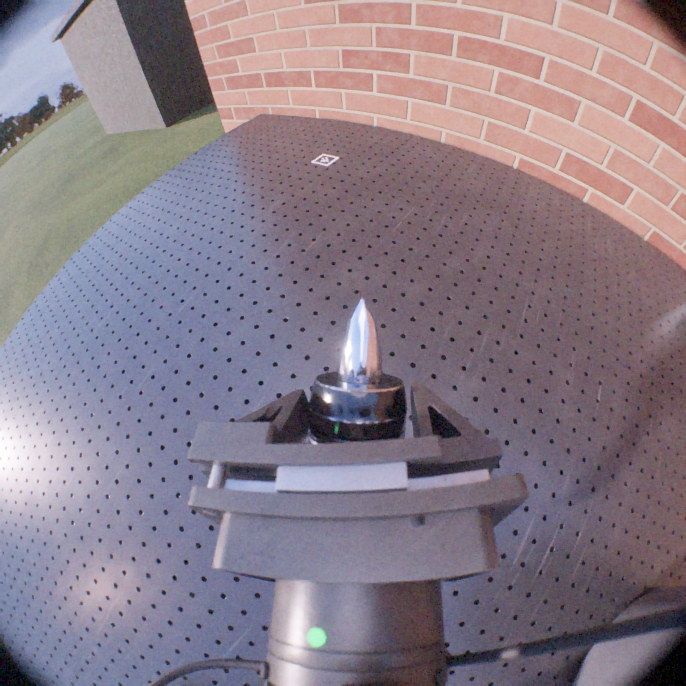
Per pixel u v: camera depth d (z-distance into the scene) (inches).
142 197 21.21
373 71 21.71
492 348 11.80
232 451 3.58
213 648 6.64
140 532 8.98
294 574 2.43
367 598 2.24
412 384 5.29
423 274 13.98
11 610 5.54
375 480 3.12
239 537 2.80
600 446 9.04
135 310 14.59
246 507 2.96
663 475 7.57
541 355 11.39
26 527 8.51
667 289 12.42
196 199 19.39
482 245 14.74
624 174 15.40
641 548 6.33
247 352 12.67
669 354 10.33
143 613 7.16
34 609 6.07
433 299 13.23
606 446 8.98
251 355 12.59
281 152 21.65
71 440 11.01
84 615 6.62
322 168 19.59
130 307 14.76
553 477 8.88
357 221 16.22
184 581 8.06
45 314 15.72
